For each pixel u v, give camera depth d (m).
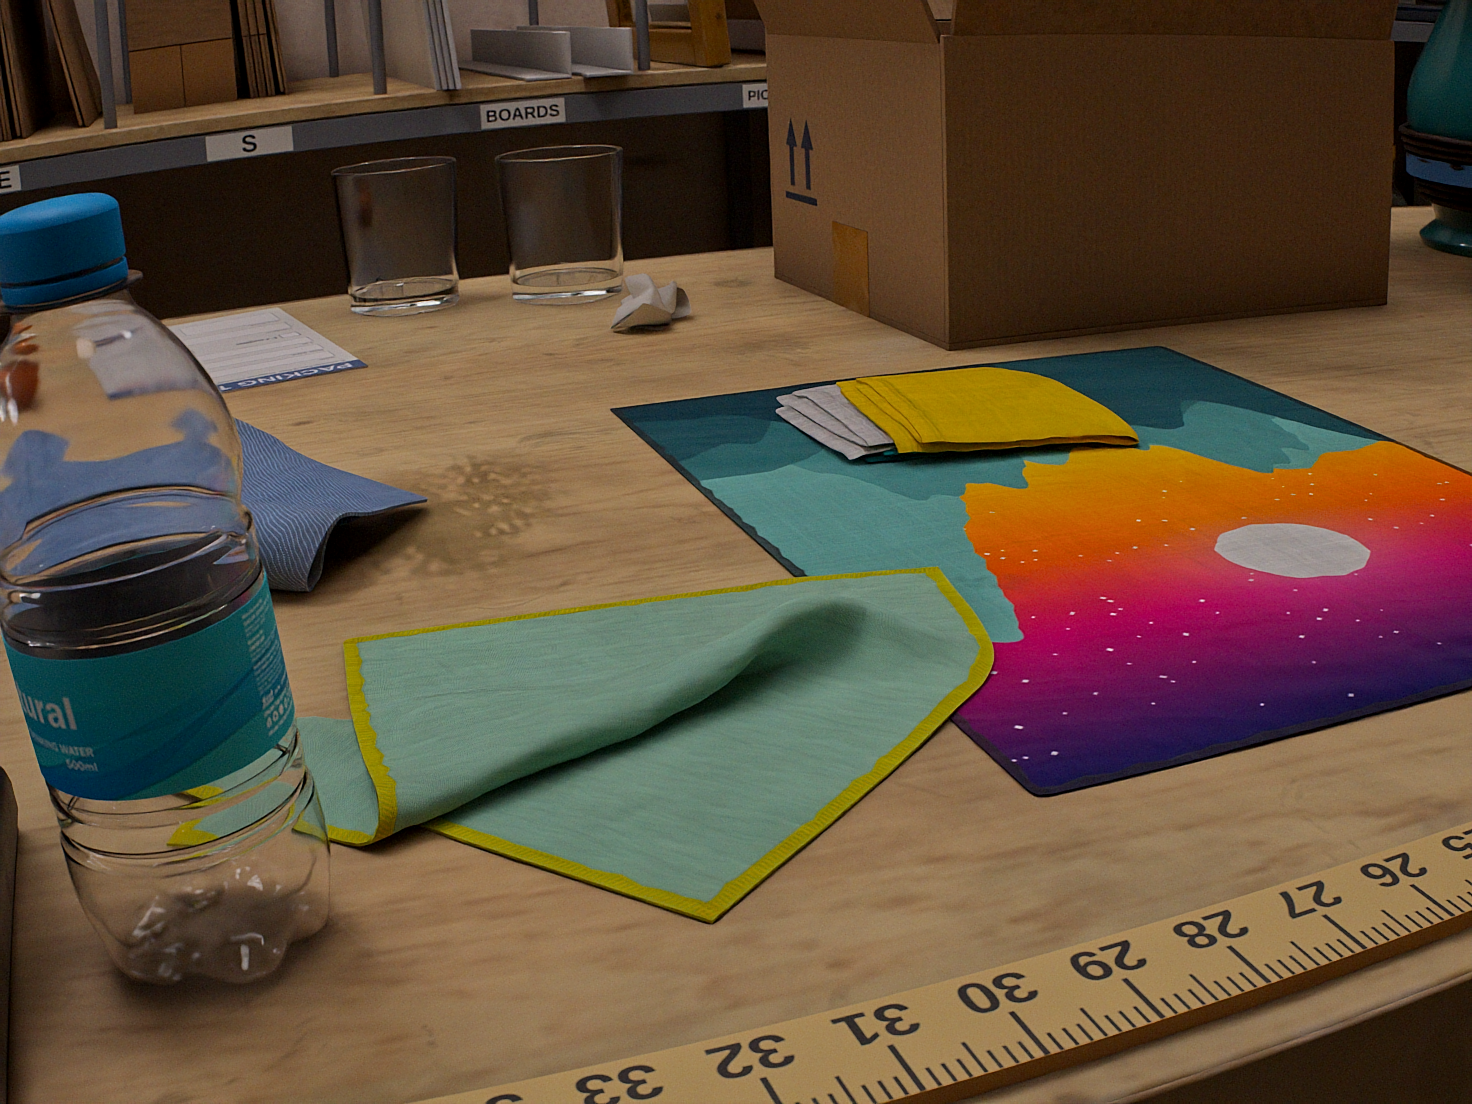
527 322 0.942
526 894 0.359
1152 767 0.399
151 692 0.290
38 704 0.293
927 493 0.609
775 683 0.456
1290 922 0.322
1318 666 0.448
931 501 0.599
